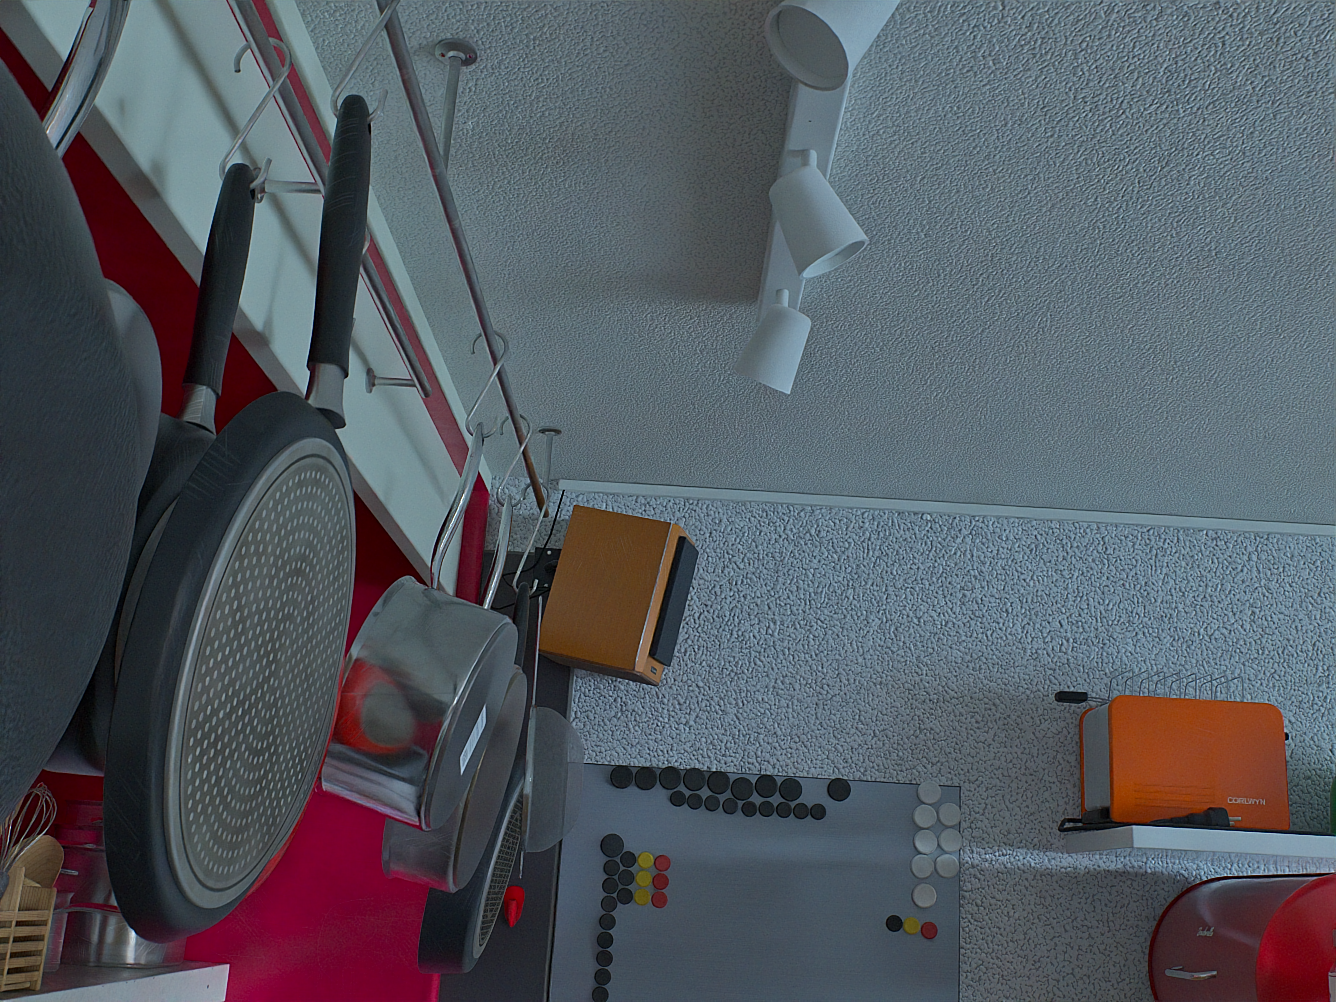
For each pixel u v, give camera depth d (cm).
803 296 134.7
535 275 134.0
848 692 191.9
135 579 64.6
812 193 100.3
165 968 164.4
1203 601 195.4
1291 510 192.5
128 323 55.3
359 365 130.7
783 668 192.9
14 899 122.7
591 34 95.3
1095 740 182.2
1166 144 103.9
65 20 66.8
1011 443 172.8
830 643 193.9
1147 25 90.1
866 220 118.8
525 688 138.9
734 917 182.3
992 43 93.2
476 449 118.3
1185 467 177.4
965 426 167.8
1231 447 168.8
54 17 65.7
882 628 194.5
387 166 115.0
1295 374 145.2
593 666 183.8
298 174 107.3
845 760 189.2
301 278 109.9
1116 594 195.8
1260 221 114.2
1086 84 97.1
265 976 179.5
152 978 152.4
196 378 73.6
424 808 105.6
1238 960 150.9
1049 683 192.1
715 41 95.2
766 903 182.8
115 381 32.4
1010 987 180.3
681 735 190.3
